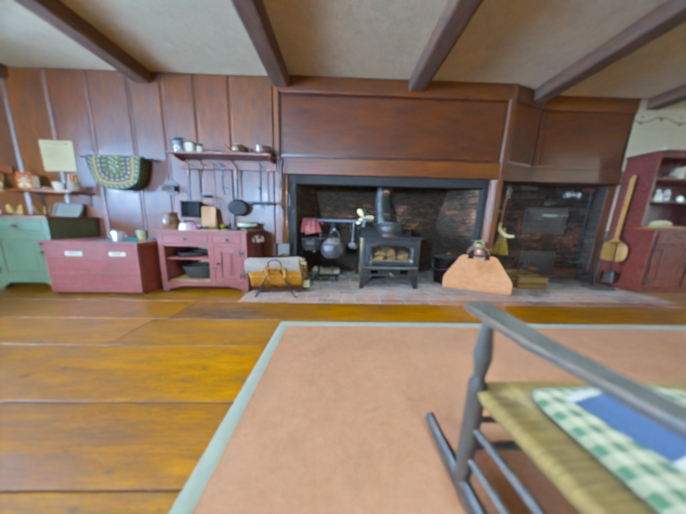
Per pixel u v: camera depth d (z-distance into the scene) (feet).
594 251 8.280
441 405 2.608
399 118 6.802
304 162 6.959
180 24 4.881
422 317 5.036
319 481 1.823
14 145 6.768
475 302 1.594
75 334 4.000
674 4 4.033
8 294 5.889
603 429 1.183
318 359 3.415
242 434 2.205
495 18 4.571
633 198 7.461
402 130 6.868
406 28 4.855
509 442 1.679
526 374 3.179
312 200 8.566
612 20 4.559
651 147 7.620
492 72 6.207
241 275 6.386
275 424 2.320
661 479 0.953
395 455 2.039
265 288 6.251
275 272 5.940
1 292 6.023
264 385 2.859
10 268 6.201
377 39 5.166
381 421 2.382
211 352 3.556
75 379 2.910
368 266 6.893
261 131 6.827
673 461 1.013
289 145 6.887
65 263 5.829
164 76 6.495
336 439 2.176
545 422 1.293
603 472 1.034
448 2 4.181
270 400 2.625
